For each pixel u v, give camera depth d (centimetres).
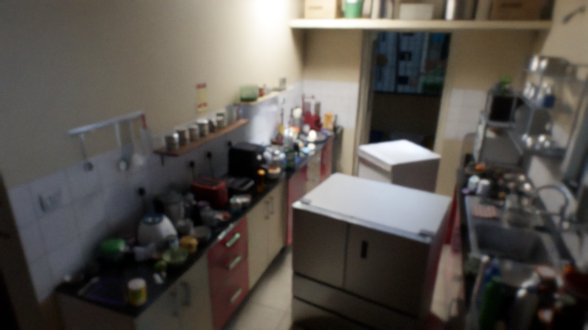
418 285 227.4
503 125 357.2
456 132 476.0
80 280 201.9
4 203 175.1
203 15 290.0
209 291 250.8
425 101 686.6
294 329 288.8
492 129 388.8
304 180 398.8
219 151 340.1
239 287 294.8
